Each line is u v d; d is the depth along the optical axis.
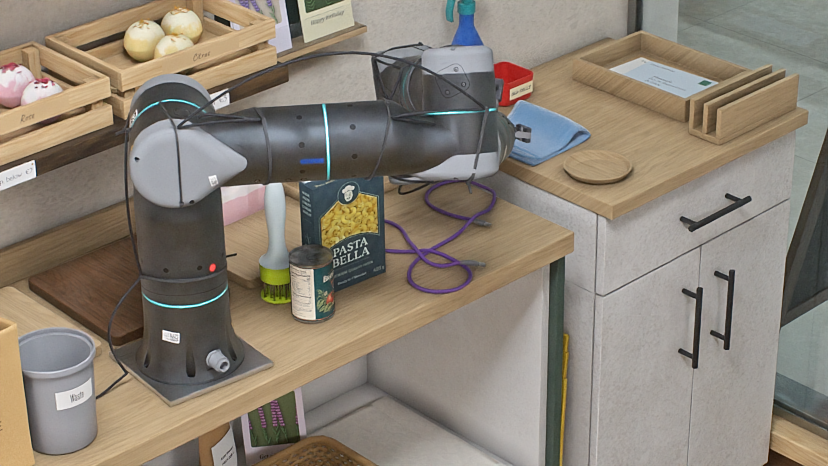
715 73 3.762
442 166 2.689
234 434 3.553
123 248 3.170
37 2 2.981
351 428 3.592
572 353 3.525
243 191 3.237
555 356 3.349
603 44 3.934
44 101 2.771
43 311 2.995
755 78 3.634
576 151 3.502
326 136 2.635
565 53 3.896
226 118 2.638
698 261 3.589
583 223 3.389
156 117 2.626
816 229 4.242
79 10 3.042
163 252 2.742
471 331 3.469
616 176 3.373
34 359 2.714
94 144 2.841
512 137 3.172
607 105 3.674
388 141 2.644
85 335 2.695
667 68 3.796
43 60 2.948
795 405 4.391
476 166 2.684
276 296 3.054
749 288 3.743
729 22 6.405
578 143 3.525
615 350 3.499
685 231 3.527
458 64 2.669
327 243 3.021
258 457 3.496
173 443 2.754
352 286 3.086
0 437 2.619
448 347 3.534
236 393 2.817
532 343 3.354
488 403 3.501
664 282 3.535
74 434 2.672
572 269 3.450
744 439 3.923
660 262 3.505
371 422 3.607
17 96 2.871
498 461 3.494
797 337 4.651
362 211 3.044
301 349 2.921
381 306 3.029
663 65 3.809
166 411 2.777
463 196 3.353
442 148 2.676
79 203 3.171
